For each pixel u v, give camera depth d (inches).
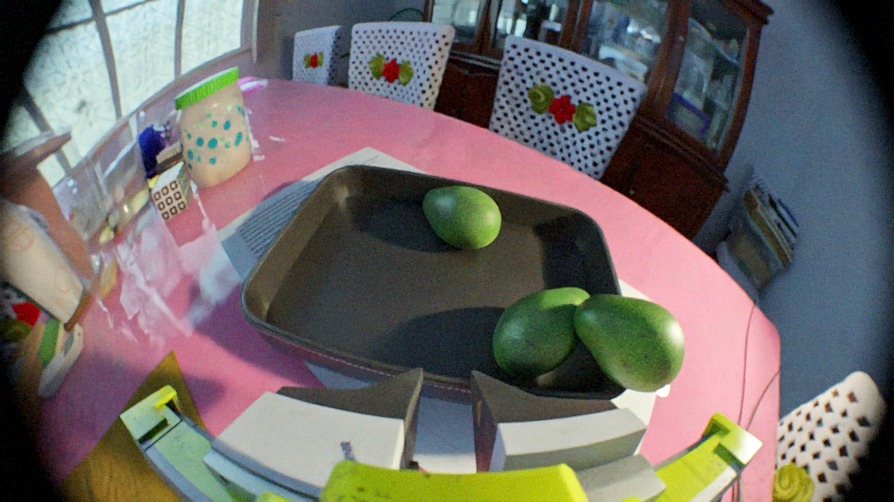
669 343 4.46
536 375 6.47
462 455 5.77
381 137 16.81
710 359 7.99
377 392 2.90
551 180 15.09
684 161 33.94
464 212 9.09
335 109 20.17
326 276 8.87
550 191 14.47
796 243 17.67
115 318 4.41
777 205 20.55
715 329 9.22
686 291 10.78
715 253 43.89
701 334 8.99
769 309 26.10
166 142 17.43
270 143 15.57
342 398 2.50
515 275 9.99
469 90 50.25
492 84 46.70
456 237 9.46
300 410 1.99
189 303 7.02
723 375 7.28
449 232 9.46
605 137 25.01
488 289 9.41
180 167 9.47
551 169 15.71
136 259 7.18
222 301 7.52
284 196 11.67
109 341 3.37
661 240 12.87
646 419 6.41
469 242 9.49
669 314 4.94
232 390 5.63
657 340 4.57
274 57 46.14
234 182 12.23
